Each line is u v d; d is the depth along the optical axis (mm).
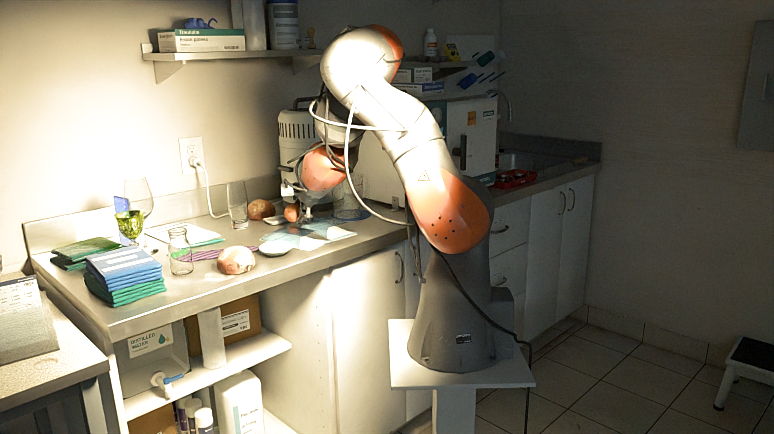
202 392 2042
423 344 1374
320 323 1808
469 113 2078
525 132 3137
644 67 2615
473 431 1462
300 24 2209
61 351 1222
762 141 2248
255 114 2147
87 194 1780
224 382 1947
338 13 2327
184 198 1994
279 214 2055
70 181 1738
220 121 2052
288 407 2081
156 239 1810
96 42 1713
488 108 2155
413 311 2050
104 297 1370
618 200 2841
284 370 2043
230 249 1528
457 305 1321
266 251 1618
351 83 1239
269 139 2212
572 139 2912
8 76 1572
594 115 2836
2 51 1551
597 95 2803
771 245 2400
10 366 1166
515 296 2547
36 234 1685
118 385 1344
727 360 2301
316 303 1800
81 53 1690
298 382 1989
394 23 2555
